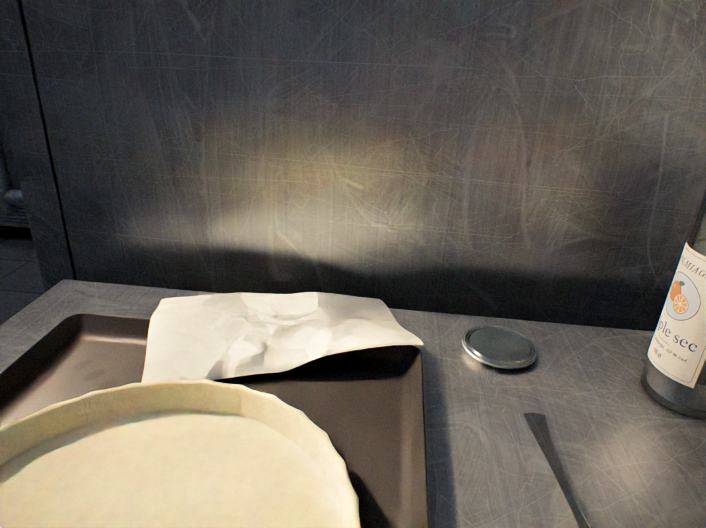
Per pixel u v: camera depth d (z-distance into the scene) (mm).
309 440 313
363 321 467
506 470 324
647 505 304
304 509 282
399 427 352
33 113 524
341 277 567
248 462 309
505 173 501
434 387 396
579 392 399
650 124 470
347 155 509
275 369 393
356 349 398
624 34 441
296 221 544
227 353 396
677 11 430
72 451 310
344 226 541
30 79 509
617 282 538
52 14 478
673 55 444
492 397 389
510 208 516
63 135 528
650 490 314
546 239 526
